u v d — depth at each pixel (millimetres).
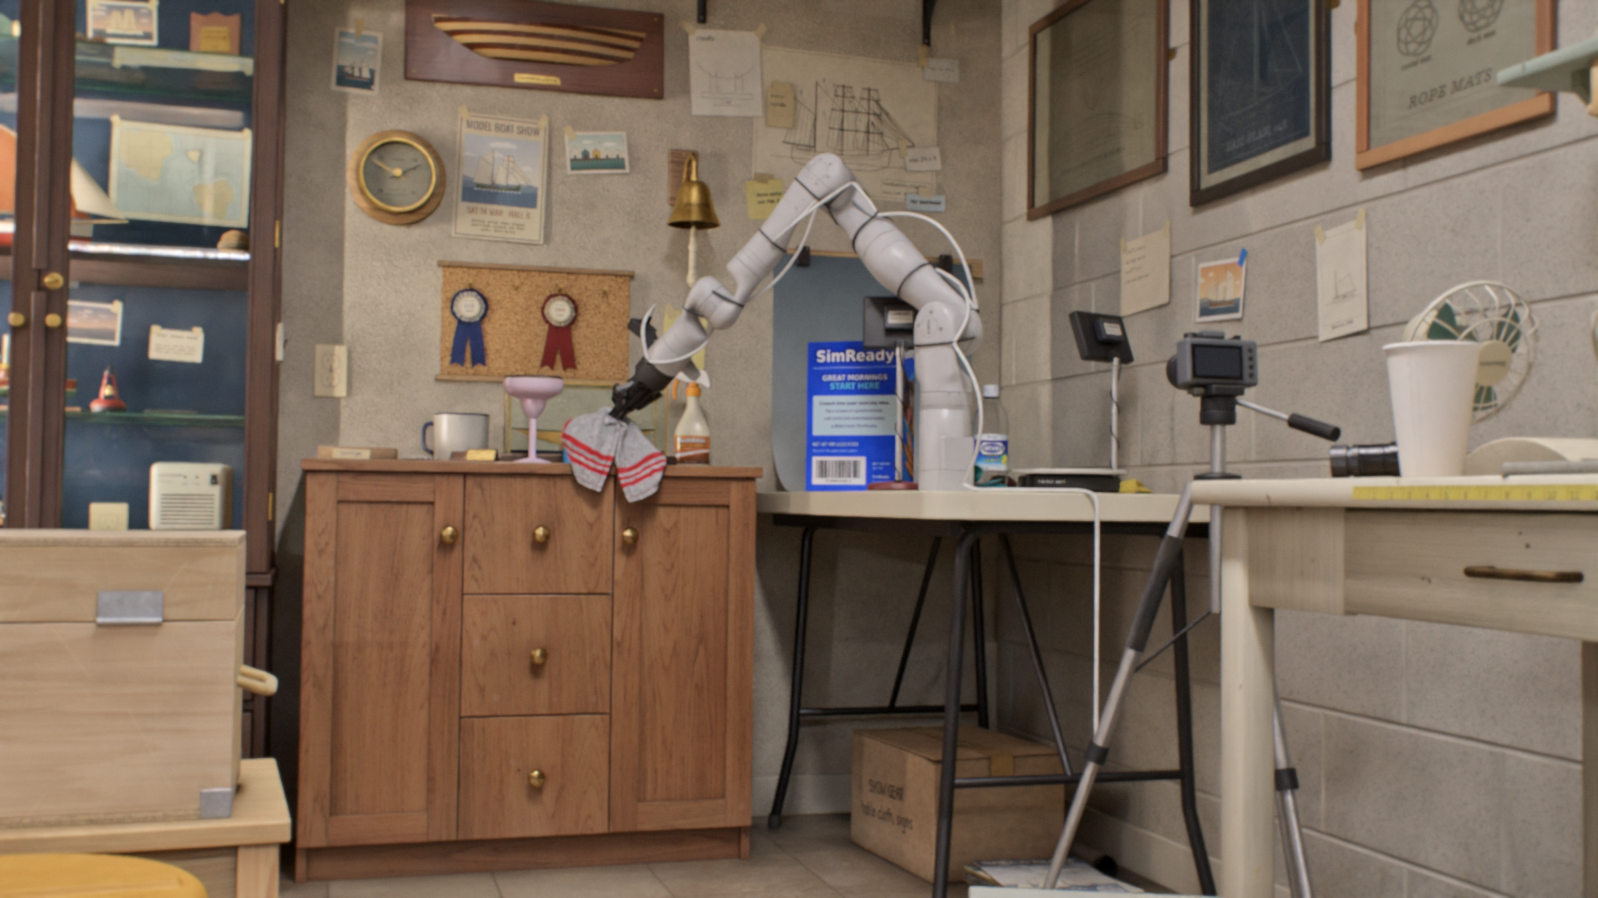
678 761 3150
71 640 1563
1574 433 2065
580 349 3544
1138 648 2258
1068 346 3485
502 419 3502
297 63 3400
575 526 3097
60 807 1555
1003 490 2623
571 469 3086
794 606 3681
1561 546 1323
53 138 2875
